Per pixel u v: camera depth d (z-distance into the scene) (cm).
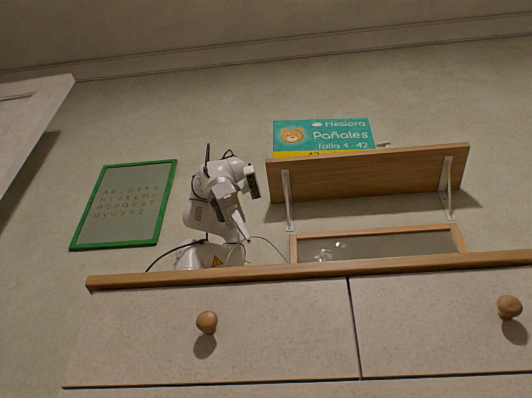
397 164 135.1
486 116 167.3
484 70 190.3
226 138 178.2
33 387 112.0
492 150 153.4
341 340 63.9
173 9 211.1
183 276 74.4
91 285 75.8
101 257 140.8
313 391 59.2
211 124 186.7
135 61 228.7
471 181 144.0
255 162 165.0
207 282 74.3
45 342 121.0
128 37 221.3
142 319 70.7
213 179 102.6
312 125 149.6
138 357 66.0
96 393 62.8
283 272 72.4
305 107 186.9
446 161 133.3
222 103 197.6
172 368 64.1
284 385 60.3
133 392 62.3
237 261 110.8
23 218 159.1
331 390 59.0
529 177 142.0
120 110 204.6
